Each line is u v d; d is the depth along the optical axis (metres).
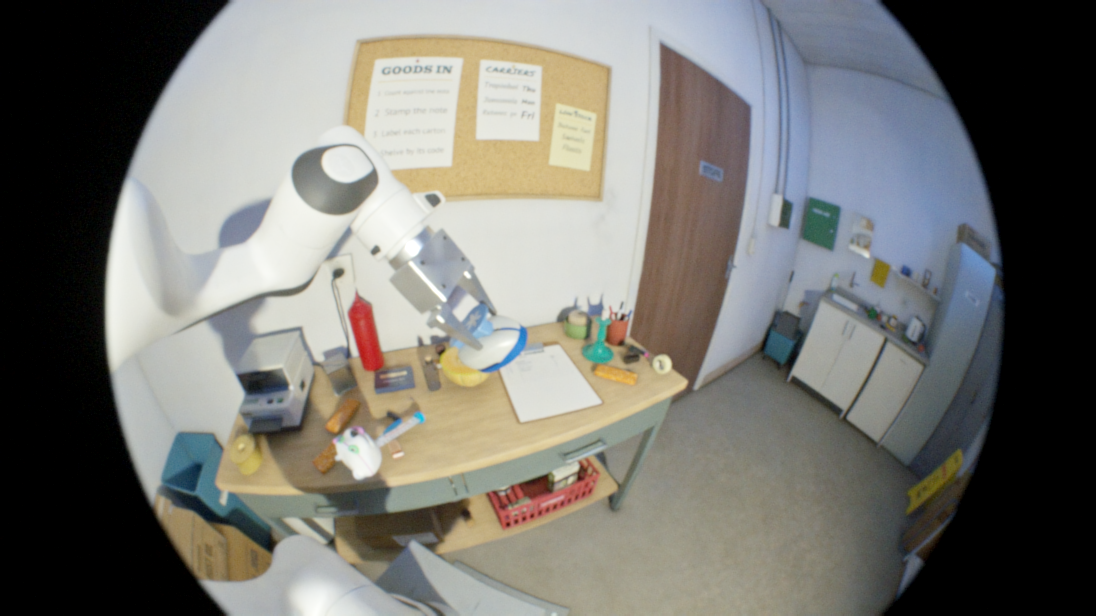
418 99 0.559
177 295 0.058
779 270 2.126
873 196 1.259
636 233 1.112
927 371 0.695
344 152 0.193
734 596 0.594
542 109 0.727
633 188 1.018
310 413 0.519
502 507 0.986
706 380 2.073
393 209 0.274
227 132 0.268
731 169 1.254
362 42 0.382
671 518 1.084
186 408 0.359
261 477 0.297
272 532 0.557
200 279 0.096
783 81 1.208
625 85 0.808
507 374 0.781
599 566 0.875
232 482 0.233
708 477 1.293
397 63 0.474
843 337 1.508
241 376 0.394
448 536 0.820
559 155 0.820
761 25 0.885
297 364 0.528
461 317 0.918
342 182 0.183
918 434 0.660
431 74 0.537
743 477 1.247
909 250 0.996
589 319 0.987
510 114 0.694
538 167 0.810
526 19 0.558
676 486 1.266
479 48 0.552
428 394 0.677
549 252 0.972
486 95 0.637
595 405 0.692
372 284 0.732
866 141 1.107
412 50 0.472
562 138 0.797
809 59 1.168
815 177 1.820
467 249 0.836
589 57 0.706
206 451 0.420
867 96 0.829
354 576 0.147
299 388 0.509
